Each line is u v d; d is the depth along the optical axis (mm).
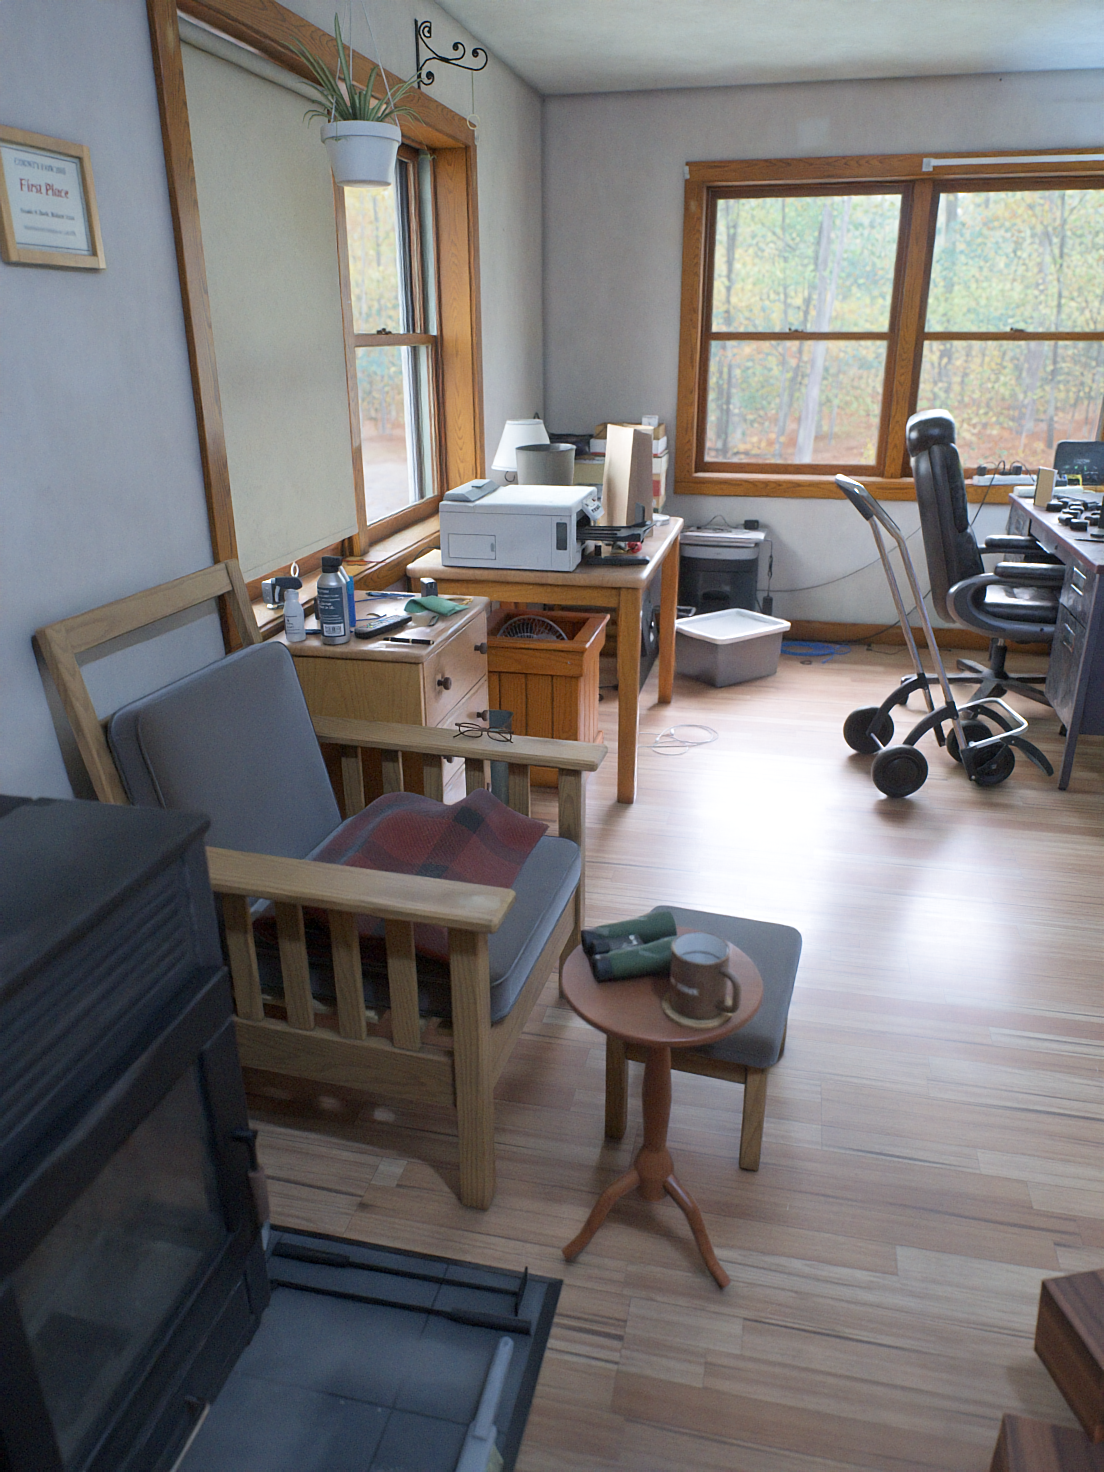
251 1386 1480
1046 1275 1661
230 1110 1325
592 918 2688
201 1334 1355
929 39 3643
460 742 2204
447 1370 1502
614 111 4465
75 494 1788
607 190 4582
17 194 1593
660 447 4700
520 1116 2010
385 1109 2029
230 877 1661
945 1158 1900
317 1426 1425
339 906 1602
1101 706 3298
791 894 2797
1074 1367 1298
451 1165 1892
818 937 2598
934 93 4184
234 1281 1434
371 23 2785
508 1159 1905
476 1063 1678
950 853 3011
